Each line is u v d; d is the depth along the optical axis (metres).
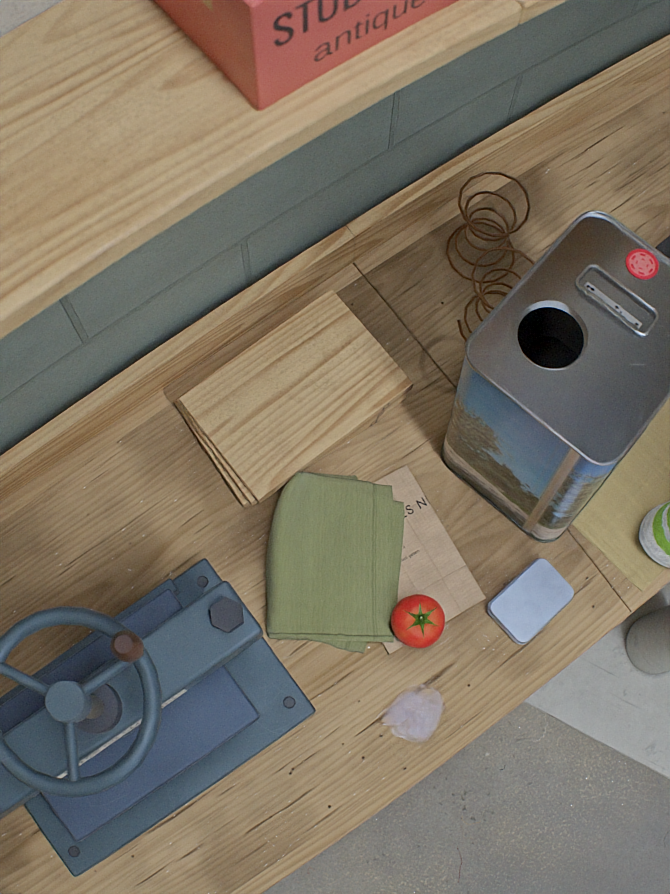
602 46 1.239
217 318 1.159
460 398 0.996
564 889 1.851
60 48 0.603
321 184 1.103
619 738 1.921
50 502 1.170
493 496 1.148
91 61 0.599
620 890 1.849
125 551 1.155
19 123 0.586
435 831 1.883
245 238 1.100
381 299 1.245
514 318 0.925
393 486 1.176
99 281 0.976
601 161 1.307
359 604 1.125
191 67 0.598
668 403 1.211
